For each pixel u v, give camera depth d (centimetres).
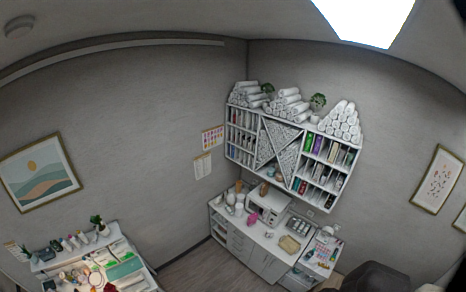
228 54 138.1
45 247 61.2
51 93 57.0
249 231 154.6
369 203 99.3
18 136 44.5
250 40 144.8
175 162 140.0
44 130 59.0
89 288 72.6
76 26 38.5
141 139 111.1
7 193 36.5
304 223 152.4
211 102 145.2
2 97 29.1
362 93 88.1
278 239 142.8
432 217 42.3
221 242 215.3
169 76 109.4
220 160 182.2
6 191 35.9
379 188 90.7
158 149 124.0
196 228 197.6
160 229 153.0
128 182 113.2
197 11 57.9
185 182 156.4
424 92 46.7
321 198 118.9
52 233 68.3
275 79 141.5
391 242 78.0
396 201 77.4
